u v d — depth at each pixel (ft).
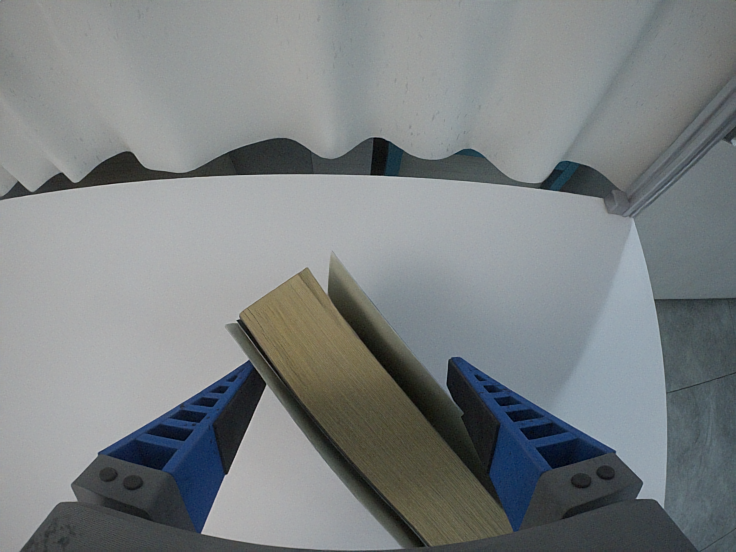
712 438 2.727
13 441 0.563
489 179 2.526
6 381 0.627
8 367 0.644
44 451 0.573
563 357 0.737
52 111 0.647
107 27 0.429
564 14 0.465
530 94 0.676
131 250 0.803
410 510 0.314
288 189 0.880
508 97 0.734
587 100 0.608
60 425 0.610
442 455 0.339
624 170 0.879
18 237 0.806
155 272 0.783
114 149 0.906
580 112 0.646
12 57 0.441
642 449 0.635
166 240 0.817
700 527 2.229
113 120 0.700
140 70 0.556
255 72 0.713
